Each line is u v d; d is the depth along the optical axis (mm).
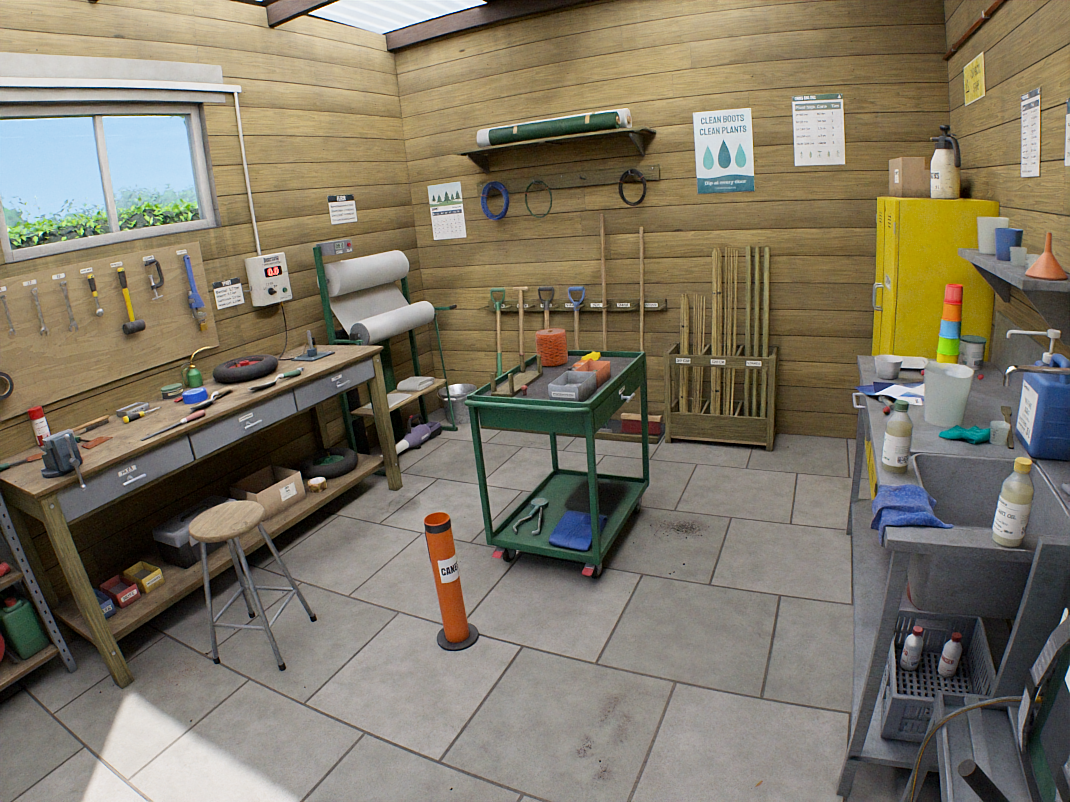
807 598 2320
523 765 1721
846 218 3348
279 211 3486
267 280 3322
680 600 2425
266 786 1665
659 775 1632
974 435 1546
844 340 3577
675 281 3946
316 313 3833
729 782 1570
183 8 2697
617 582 2595
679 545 2819
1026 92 1678
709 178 3628
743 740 1709
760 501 3123
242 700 2038
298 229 3636
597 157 3901
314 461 3572
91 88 2343
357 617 2505
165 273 2826
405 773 1716
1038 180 1655
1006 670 1056
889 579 1222
